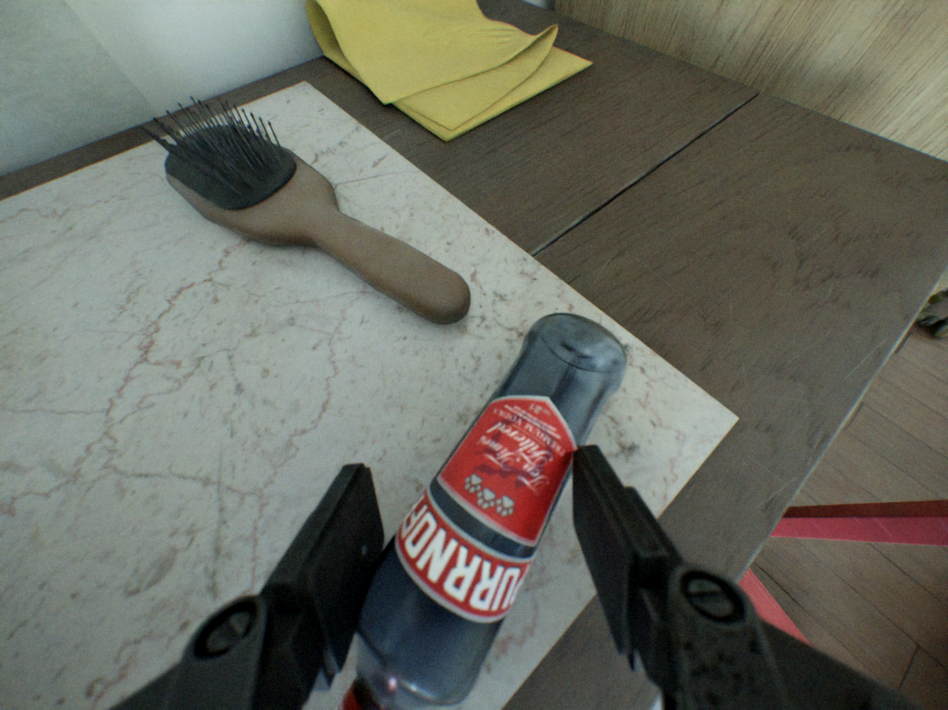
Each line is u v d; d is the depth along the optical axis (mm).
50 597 114
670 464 129
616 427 136
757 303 165
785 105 246
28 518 126
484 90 257
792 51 301
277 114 256
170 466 134
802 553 933
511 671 102
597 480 82
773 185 206
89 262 188
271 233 176
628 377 146
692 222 193
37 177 232
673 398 141
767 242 184
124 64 248
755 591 777
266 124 250
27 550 121
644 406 140
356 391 147
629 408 139
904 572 907
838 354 151
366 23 284
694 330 159
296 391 148
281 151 190
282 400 146
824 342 154
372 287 165
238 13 268
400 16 287
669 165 218
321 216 173
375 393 146
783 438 135
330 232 168
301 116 254
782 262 177
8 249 195
